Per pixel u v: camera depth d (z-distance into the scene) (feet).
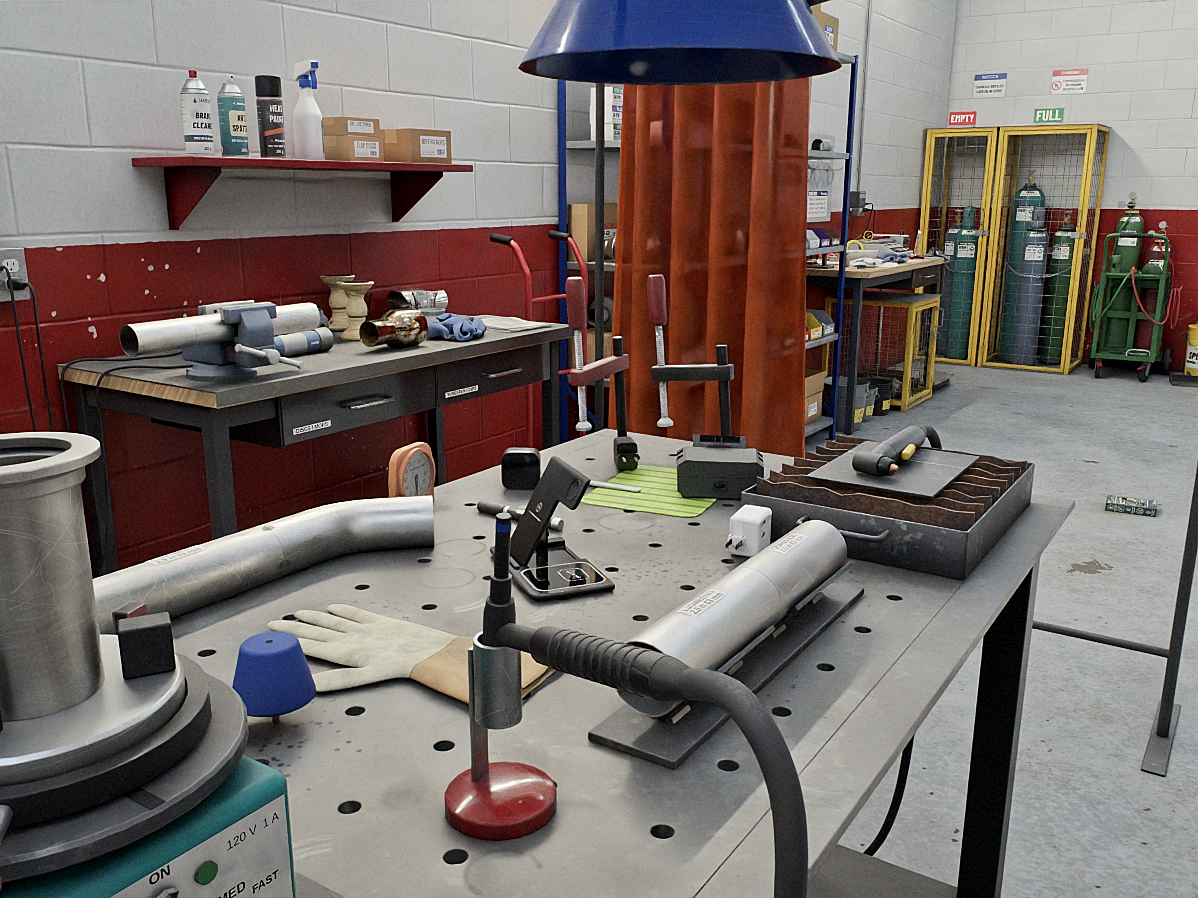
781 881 1.598
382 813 2.367
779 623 3.178
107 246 8.183
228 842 1.719
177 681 1.755
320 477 10.398
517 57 12.036
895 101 23.135
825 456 4.683
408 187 10.553
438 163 10.203
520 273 12.654
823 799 2.426
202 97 7.984
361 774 2.525
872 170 22.519
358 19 9.981
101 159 8.043
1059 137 25.291
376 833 2.294
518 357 9.904
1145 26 23.824
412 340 8.785
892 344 25.432
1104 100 24.591
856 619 3.443
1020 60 25.419
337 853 2.225
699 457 4.742
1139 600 11.030
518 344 9.608
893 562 3.917
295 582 3.753
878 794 7.480
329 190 9.978
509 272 12.472
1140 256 24.847
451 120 11.259
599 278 10.325
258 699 2.642
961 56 26.151
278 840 1.813
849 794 2.446
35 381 7.855
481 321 9.475
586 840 2.271
